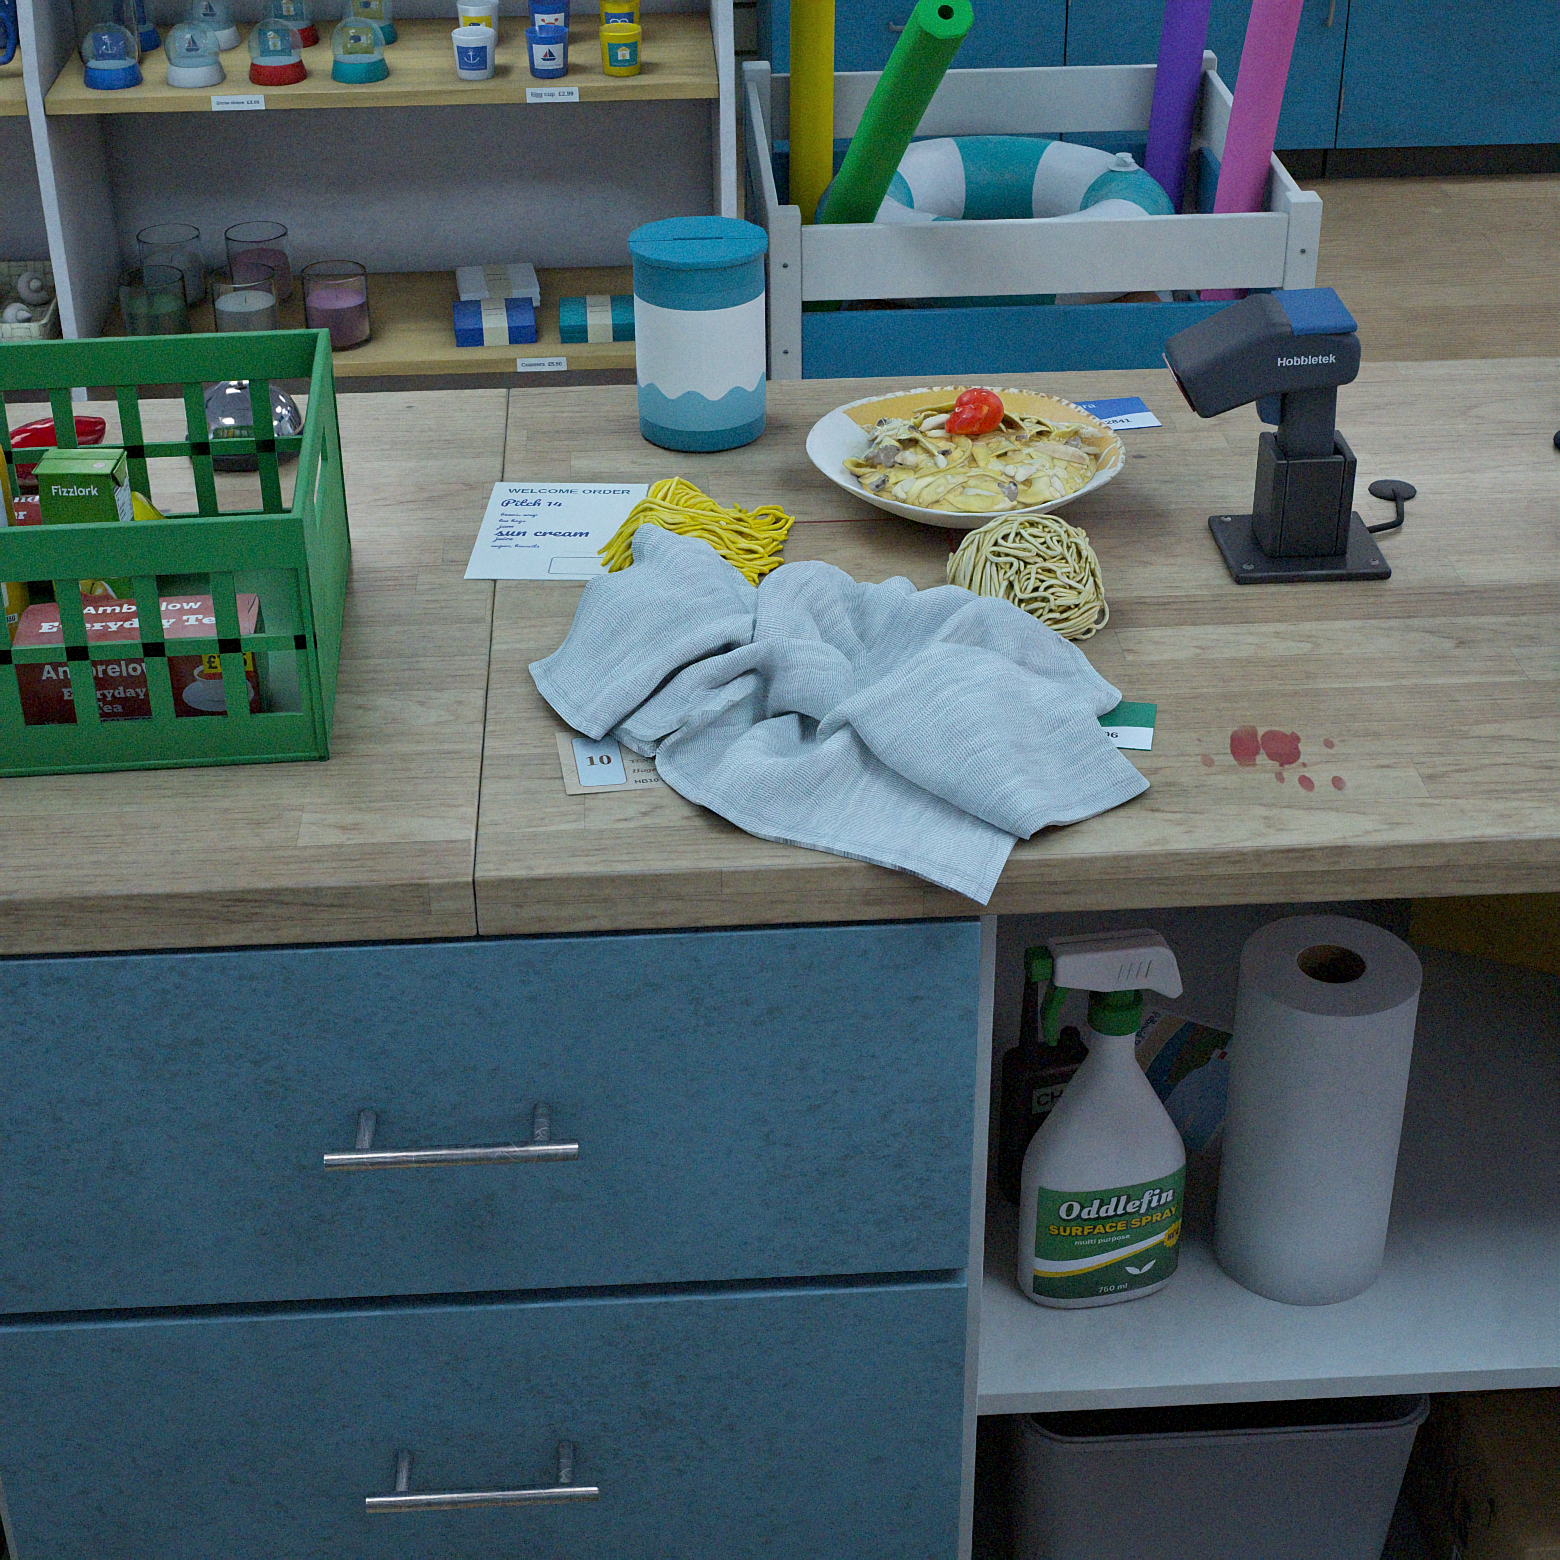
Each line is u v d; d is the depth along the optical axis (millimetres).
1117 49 5045
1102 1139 1645
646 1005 1429
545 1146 1422
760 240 1808
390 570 1692
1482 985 2015
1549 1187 1809
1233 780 1459
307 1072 1438
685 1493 1615
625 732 1486
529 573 1686
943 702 1425
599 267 3488
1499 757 1478
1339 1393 1660
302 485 1443
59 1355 1529
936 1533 1646
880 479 1712
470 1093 1452
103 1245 1490
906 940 1418
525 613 1639
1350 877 1413
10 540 1398
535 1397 1568
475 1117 1460
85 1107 1440
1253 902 1418
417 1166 1420
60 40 3130
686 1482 1611
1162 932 2080
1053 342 3312
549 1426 1580
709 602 1521
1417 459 1830
